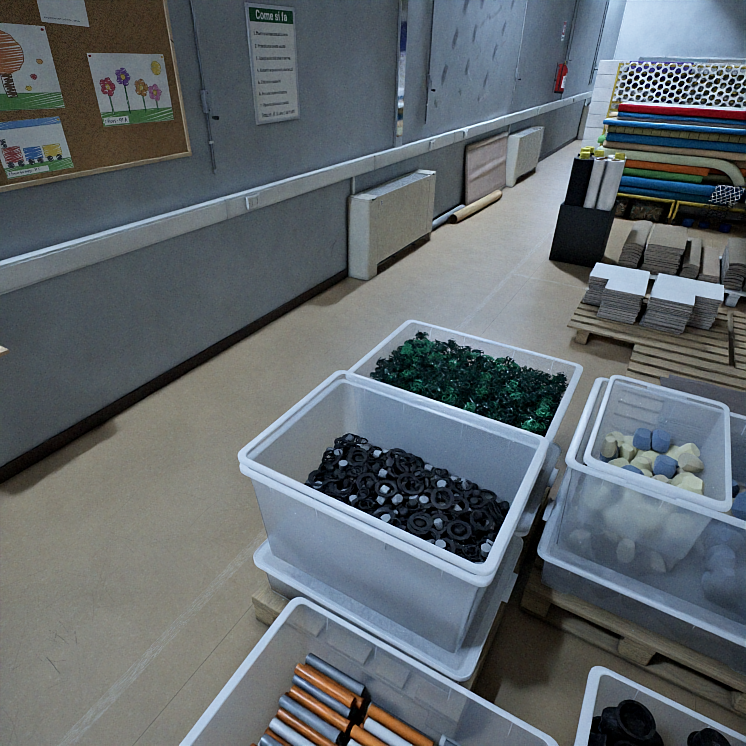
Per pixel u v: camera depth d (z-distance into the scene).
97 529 2.242
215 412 2.968
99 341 2.715
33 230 2.272
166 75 2.598
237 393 3.133
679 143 5.967
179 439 2.760
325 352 3.571
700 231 6.162
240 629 1.871
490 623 1.562
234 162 3.175
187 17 2.623
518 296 4.441
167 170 2.778
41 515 2.302
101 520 2.285
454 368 2.206
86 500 2.382
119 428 2.830
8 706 1.641
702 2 12.301
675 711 1.664
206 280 3.253
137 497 2.404
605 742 1.258
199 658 1.780
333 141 3.994
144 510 2.338
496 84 6.699
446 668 1.451
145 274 2.845
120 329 2.806
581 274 4.905
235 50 2.941
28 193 2.212
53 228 2.344
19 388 2.418
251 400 3.074
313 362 3.456
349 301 4.292
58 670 1.738
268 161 3.433
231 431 2.825
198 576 2.054
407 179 5.016
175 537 2.213
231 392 3.141
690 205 6.727
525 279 4.773
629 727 1.295
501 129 7.384
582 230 4.946
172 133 2.726
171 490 2.445
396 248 4.997
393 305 4.241
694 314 3.677
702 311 3.655
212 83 2.869
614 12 12.025
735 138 5.684
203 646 1.816
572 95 10.695
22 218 2.219
